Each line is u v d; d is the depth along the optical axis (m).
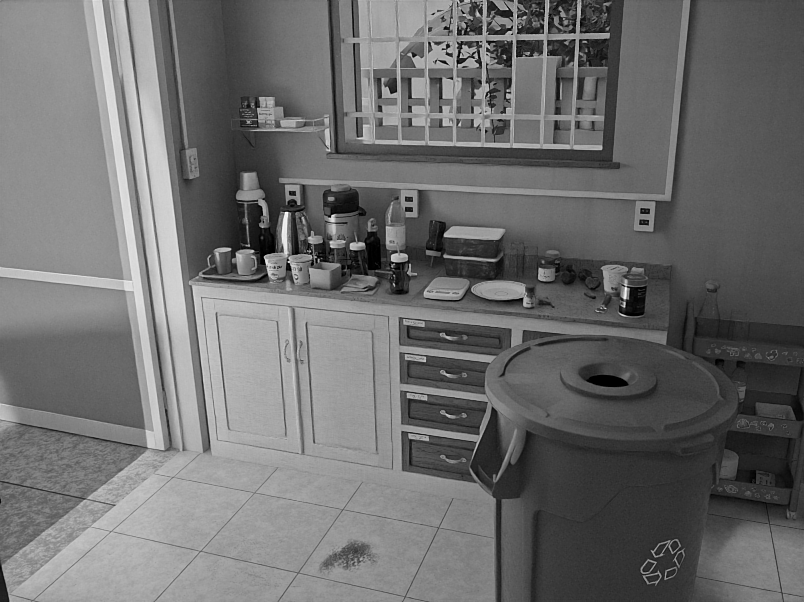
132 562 2.765
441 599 2.554
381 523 2.959
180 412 3.451
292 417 3.248
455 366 2.926
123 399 3.482
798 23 2.663
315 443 3.261
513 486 2.064
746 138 2.832
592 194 3.065
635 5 2.810
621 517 1.957
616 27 2.873
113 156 3.072
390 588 2.610
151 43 2.905
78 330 3.441
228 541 2.870
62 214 3.258
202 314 3.228
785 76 2.727
